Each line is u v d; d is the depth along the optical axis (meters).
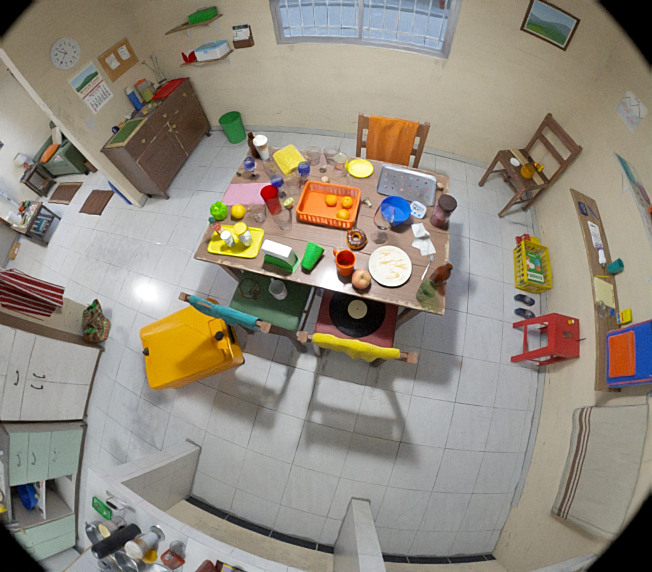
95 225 2.353
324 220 1.137
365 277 0.991
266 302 1.363
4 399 0.804
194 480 1.402
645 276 0.663
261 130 2.578
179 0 1.164
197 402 1.618
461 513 1.172
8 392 0.847
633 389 0.602
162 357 1.449
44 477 0.947
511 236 1.886
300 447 1.473
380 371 1.615
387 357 0.815
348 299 1.332
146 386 1.674
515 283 1.719
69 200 2.626
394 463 1.382
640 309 0.676
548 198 1.682
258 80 1.965
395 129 1.274
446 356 1.605
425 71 1.519
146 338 1.502
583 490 0.590
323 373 1.642
